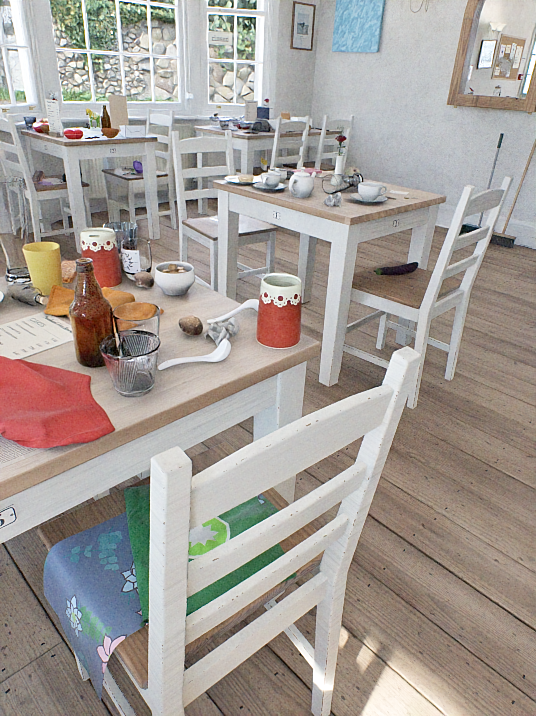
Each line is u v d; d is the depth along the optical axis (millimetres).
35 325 983
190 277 1132
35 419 687
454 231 1757
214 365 886
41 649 1193
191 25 4657
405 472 1787
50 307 1059
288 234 4353
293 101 5278
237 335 990
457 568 1445
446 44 4318
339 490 704
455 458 1867
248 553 621
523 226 4314
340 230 1928
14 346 907
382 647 1235
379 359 2163
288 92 5186
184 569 532
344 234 1920
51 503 714
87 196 3627
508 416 2120
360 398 610
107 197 4186
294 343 957
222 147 2884
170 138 3967
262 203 2189
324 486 689
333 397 2182
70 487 727
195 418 853
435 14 4306
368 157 5187
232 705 1107
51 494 708
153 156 3746
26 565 1389
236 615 801
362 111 5074
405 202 2127
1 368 802
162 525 471
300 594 861
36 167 3771
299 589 870
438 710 1119
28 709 1082
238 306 1112
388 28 4629
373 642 1244
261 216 2218
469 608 1337
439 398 2214
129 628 768
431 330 2813
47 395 762
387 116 4901
